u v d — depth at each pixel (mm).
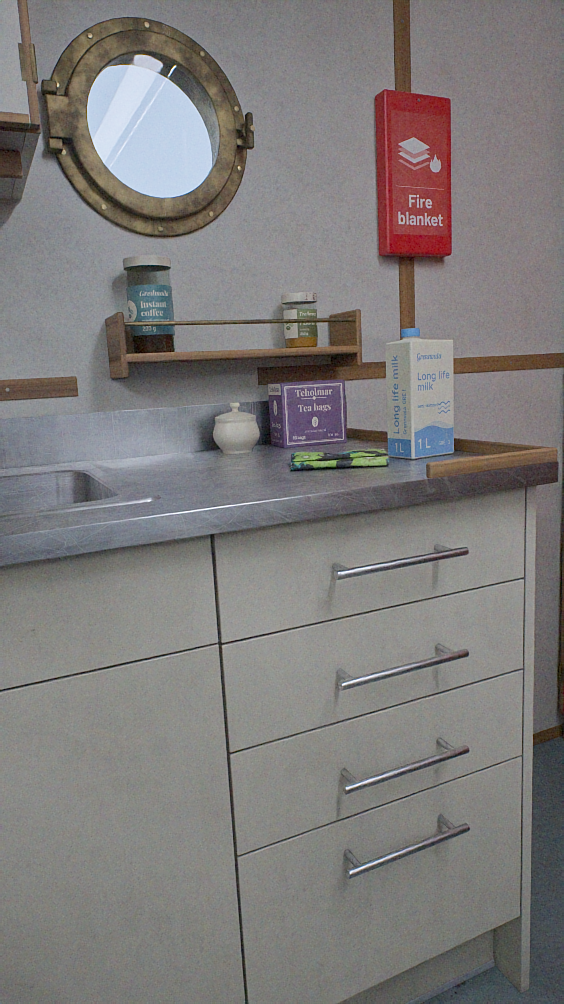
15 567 716
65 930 797
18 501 1121
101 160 1191
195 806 845
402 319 1520
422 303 1541
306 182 1385
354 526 884
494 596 1002
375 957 1006
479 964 1197
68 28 1167
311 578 868
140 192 1227
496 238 1600
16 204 1172
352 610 901
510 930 1160
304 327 1331
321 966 965
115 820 804
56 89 1142
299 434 1331
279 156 1354
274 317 1398
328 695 905
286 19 1321
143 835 822
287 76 1337
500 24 1522
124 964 836
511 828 1087
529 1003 1136
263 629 850
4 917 765
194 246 1309
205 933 878
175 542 786
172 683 809
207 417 1355
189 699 821
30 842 765
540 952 1233
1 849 753
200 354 1221
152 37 1197
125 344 1165
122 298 1267
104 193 1208
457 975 1178
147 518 727
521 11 1540
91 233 1229
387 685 943
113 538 715
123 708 788
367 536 894
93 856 799
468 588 979
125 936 831
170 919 853
